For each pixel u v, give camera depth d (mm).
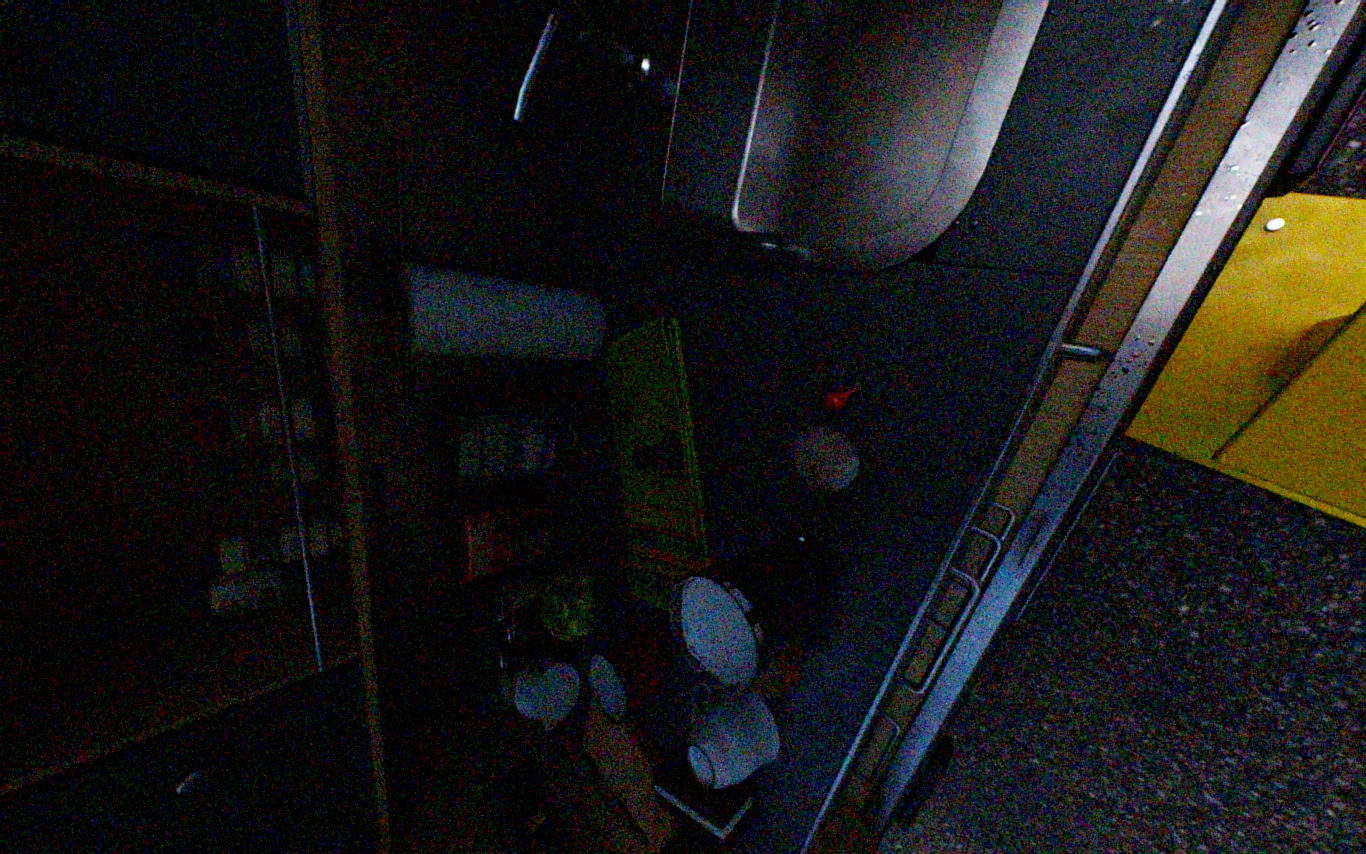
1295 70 407
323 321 395
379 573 664
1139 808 872
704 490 459
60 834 358
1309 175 448
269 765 460
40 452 398
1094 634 895
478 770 785
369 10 438
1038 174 237
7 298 357
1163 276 481
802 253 342
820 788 388
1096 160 220
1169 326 481
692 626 308
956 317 272
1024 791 1016
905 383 299
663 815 546
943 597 665
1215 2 188
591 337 555
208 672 435
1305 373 253
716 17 420
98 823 373
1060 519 568
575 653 738
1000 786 1052
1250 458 270
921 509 300
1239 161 436
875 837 810
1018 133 241
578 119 563
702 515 452
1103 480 861
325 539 461
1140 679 851
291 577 488
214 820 441
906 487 306
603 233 548
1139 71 206
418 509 670
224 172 289
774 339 375
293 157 308
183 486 474
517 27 530
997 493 626
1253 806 762
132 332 410
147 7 247
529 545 717
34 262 360
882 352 308
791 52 448
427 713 835
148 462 449
